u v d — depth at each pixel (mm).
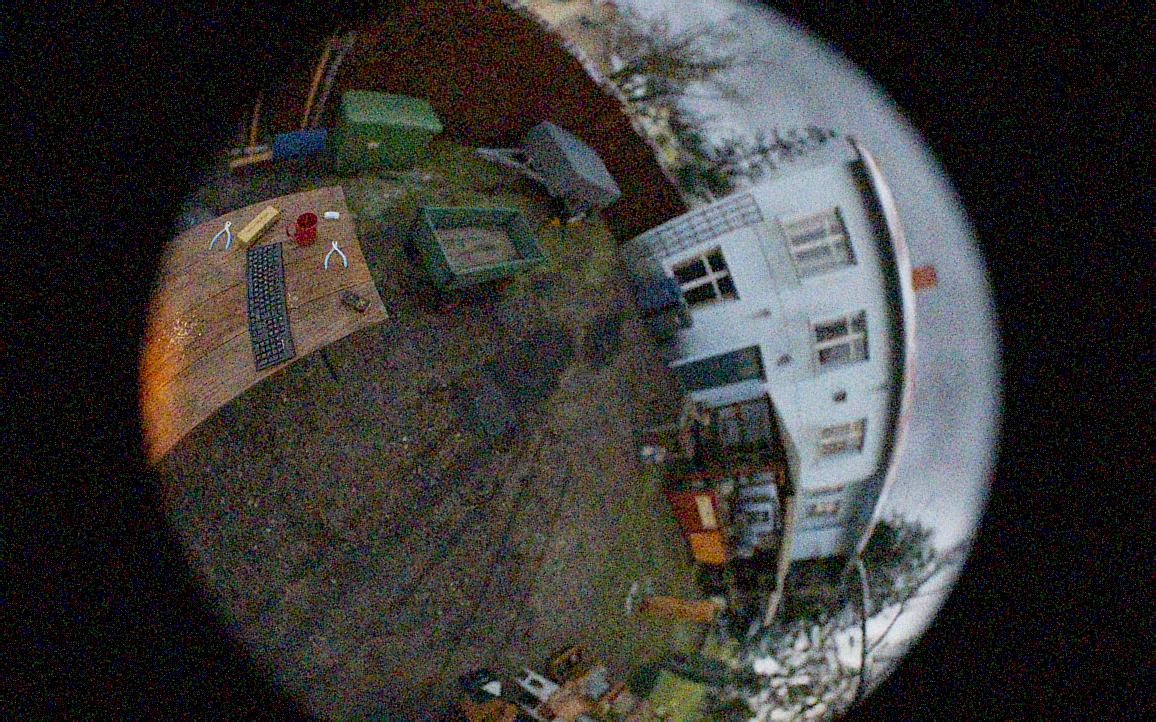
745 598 5189
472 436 1726
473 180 2157
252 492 570
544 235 2933
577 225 3704
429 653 936
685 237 4078
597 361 3192
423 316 1599
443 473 1493
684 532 4226
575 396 2710
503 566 1607
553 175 2383
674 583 3797
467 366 1814
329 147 919
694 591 4647
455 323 1797
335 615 659
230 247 269
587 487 2539
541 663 1475
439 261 1271
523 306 2397
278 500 680
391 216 1440
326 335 584
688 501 3797
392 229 1448
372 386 1258
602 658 2007
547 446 2254
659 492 3841
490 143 2476
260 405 708
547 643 1610
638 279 4949
